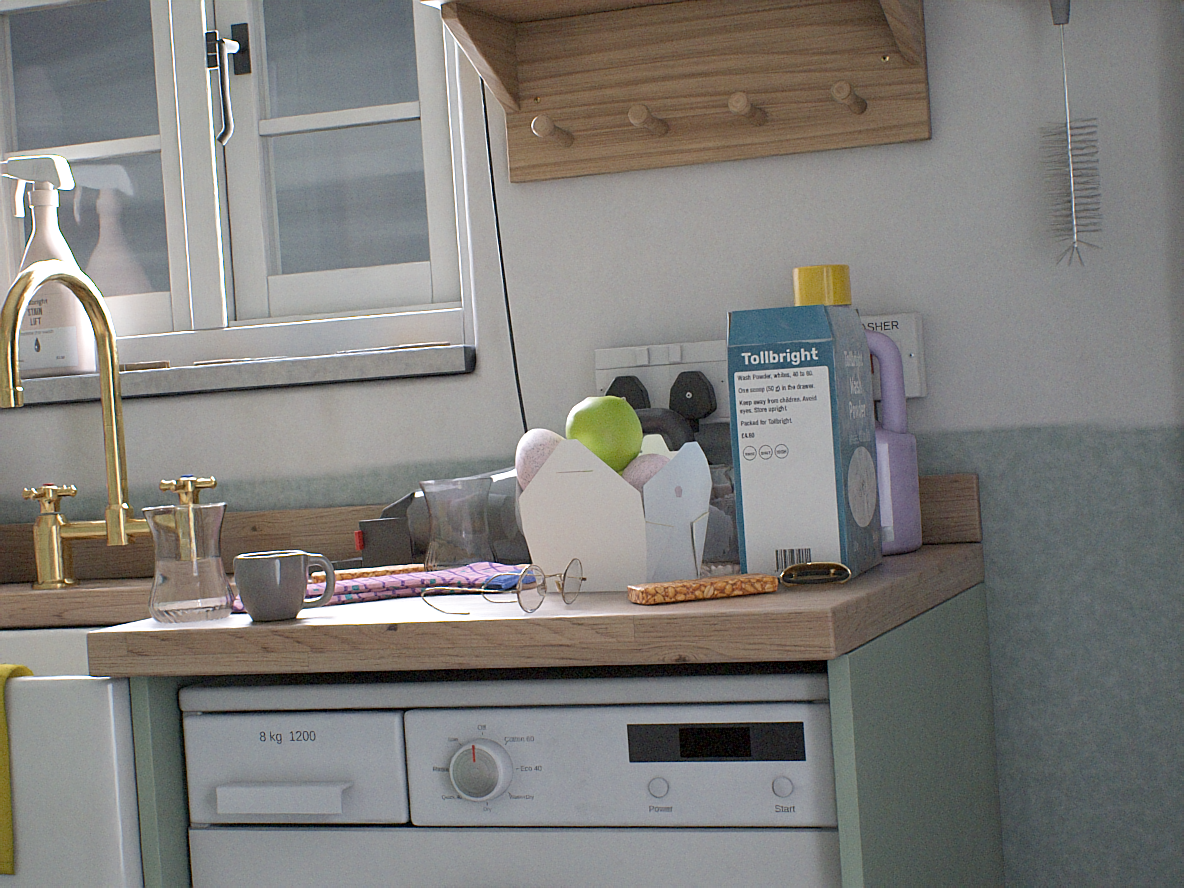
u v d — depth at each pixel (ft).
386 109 8.619
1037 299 7.421
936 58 7.504
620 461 6.543
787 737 5.911
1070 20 7.347
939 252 7.527
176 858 6.545
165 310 8.972
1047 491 7.435
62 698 6.475
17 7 9.173
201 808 6.534
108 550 8.621
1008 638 7.500
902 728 6.247
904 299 7.575
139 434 8.624
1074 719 7.435
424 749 6.279
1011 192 7.436
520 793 6.184
